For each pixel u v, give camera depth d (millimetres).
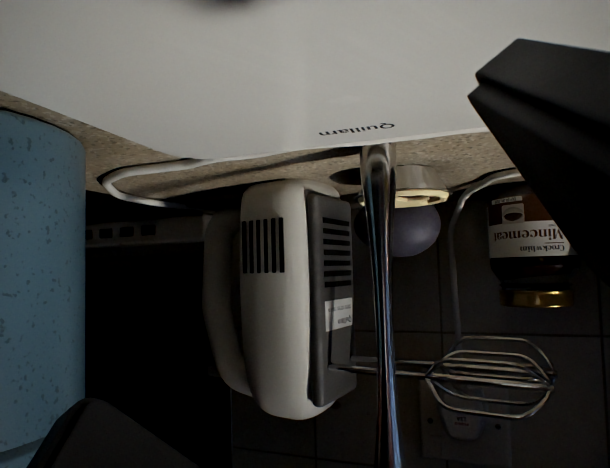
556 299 373
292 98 137
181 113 147
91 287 680
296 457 550
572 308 450
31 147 191
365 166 251
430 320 500
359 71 119
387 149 248
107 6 87
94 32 96
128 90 127
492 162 310
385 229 248
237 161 288
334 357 345
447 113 154
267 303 341
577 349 447
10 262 181
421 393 469
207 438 593
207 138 175
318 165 305
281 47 105
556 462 448
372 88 131
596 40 106
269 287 340
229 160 260
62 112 143
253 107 143
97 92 128
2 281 178
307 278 335
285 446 556
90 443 69
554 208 51
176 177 330
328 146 237
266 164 298
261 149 193
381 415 245
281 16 92
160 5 87
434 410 464
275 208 341
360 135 177
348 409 529
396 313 514
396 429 243
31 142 191
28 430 184
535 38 104
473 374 298
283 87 128
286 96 135
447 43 105
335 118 156
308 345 333
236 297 592
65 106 138
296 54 109
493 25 98
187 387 608
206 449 593
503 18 95
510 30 100
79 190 223
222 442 585
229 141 180
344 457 528
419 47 107
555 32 102
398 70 119
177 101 137
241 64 113
